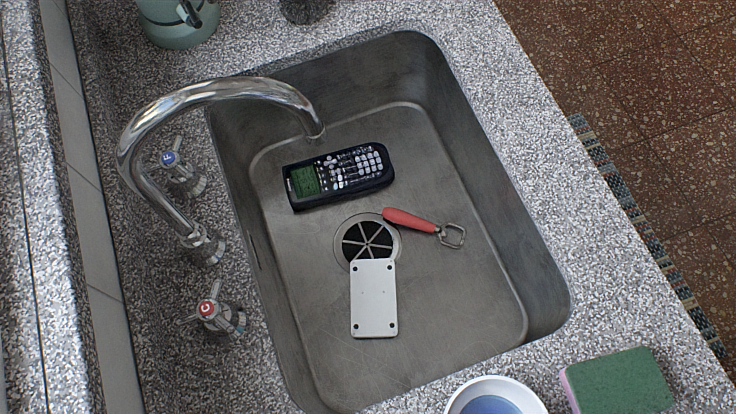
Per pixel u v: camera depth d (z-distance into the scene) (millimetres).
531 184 718
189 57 835
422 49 887
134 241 679
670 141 1730
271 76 851
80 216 611
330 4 860
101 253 630
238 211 771
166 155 683
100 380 455
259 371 644
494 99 773
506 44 809
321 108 955
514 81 783
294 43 833
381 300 851
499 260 880
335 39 832
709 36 1878
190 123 787
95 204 664
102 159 713
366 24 840
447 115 906
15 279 470
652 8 1940
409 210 925
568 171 722
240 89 459
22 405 428
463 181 934
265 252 848
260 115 916
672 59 1851
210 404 632
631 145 1733
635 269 665
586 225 691
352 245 906
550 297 746
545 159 731
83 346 448
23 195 505
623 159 1715
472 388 592
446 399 619
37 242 483
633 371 589
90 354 454
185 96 446
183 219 611
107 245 655
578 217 696
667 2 1946
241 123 907
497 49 806
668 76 1825
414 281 876
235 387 638
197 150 769
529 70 788
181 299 684
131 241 669
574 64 1867
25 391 432
